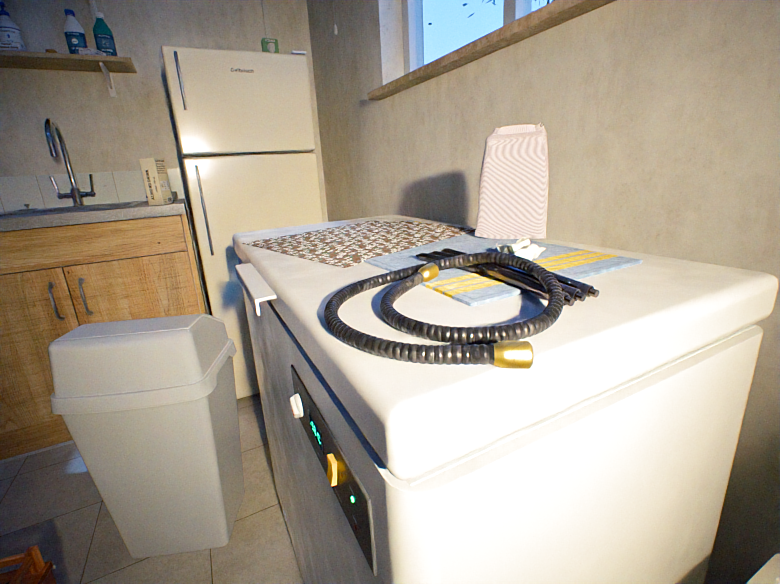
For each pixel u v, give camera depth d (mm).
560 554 364
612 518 395
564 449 327
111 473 1019
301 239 898
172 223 1595
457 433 263
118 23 1823
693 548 523
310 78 2260
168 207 1541
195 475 1050
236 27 2039
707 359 413
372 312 412
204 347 1020
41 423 1599
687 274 473
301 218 1775
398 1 1508
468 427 267
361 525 351
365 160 1827
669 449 420
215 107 1523
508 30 878
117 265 1541
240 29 2049
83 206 1814
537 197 692
